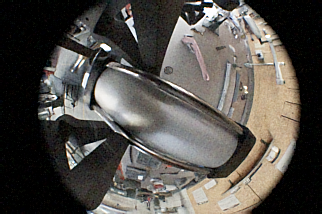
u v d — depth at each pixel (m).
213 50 0.288
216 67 0.317
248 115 0.427
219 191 0.243
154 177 0.460
